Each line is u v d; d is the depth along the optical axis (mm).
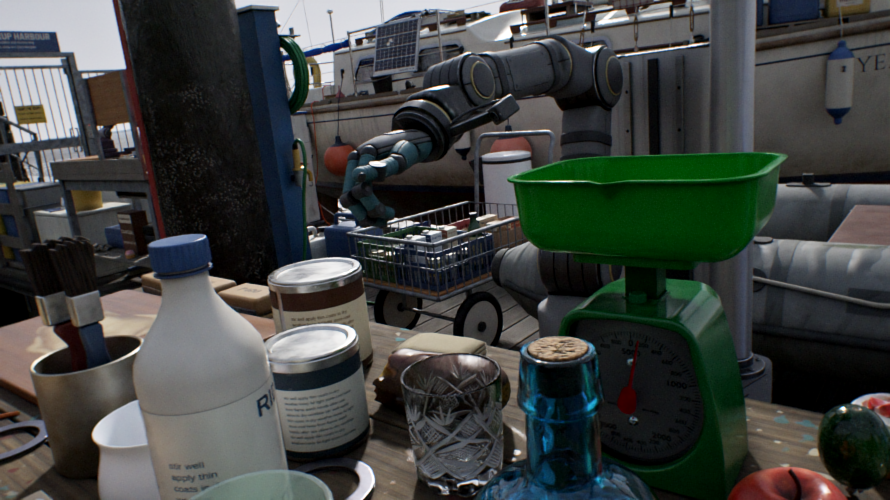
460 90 651
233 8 2452
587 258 476
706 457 447
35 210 5378
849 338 1499
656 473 473
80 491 554
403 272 2614
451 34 5891
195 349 368
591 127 891
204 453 372
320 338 592
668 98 935
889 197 2244
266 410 398
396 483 520
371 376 731
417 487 512
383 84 6024
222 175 2437
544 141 5071
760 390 885
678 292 492
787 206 2419
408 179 6228
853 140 4303
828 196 2361
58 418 559
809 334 1549
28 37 7454
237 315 401
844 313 1511
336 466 548
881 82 4057
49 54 7613
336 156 6220
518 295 2149
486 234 2755
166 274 374
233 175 2463
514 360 736
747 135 788
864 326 1486
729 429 457
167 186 2439
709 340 450
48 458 617
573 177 561
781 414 566
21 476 589
